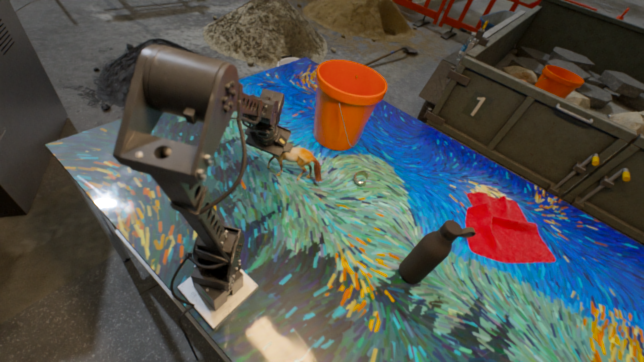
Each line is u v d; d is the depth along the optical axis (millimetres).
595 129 1294
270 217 888
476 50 1534
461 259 917
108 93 2304
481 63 1438
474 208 1067
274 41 3199
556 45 3002
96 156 921
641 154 1238
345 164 1122
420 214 1017
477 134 1624
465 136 1647
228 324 665
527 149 1502
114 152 280
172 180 304
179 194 338
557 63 2516
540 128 1422
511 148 1548
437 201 1078
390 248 894
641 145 1204
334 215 941
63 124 1990
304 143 1162
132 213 810
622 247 1099
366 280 805
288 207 928
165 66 282
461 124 1653
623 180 1317
